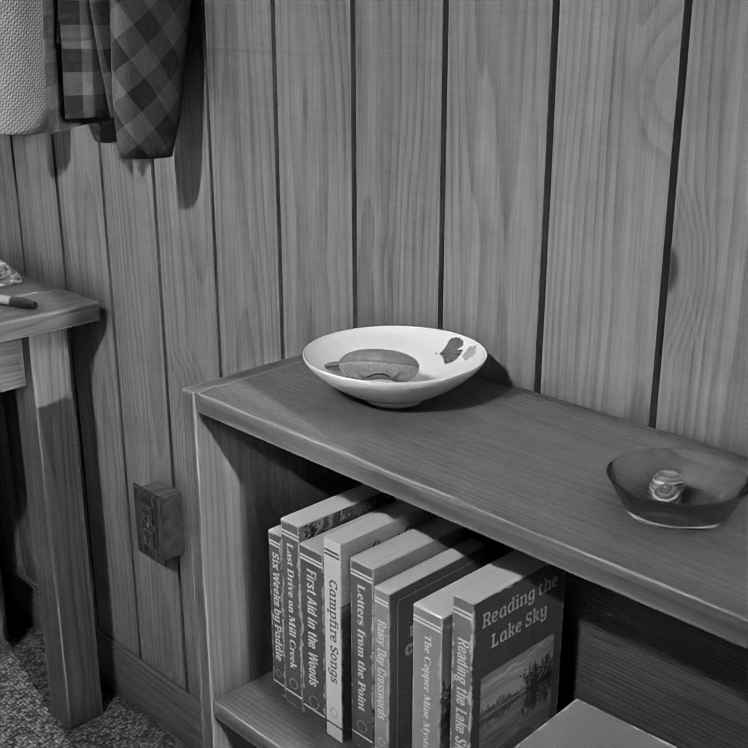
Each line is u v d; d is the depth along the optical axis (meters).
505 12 1.062
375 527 1.148
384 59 1.189
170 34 1.330
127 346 1.708
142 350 1.679
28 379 1.701
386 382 1.024
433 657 1.050
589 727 1.032
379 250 1.262
